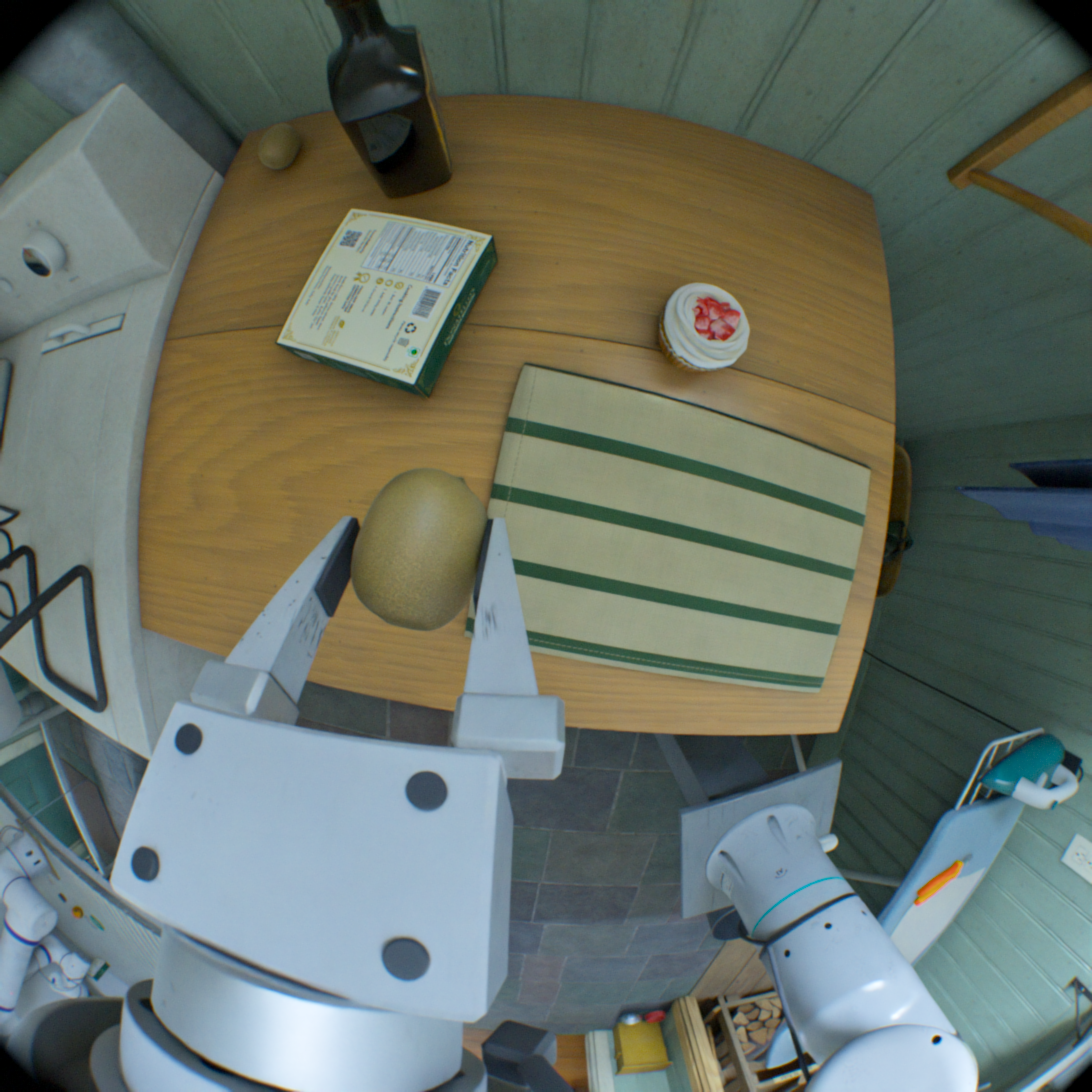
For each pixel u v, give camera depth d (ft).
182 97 0.442
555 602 1.014
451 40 0.593
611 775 4.287
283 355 0.939
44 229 0.390
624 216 0.917
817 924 0.819
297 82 0.640
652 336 0.963
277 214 0.873
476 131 0.863
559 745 0.239
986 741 2.006
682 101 0.788
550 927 4.612
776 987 0.759
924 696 2.840
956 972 1.212
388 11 0.443
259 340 0.929
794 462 0.989
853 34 0.316
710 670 1.042
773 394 0.985
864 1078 0.245
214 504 0.980
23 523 0.882
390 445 0.980
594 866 4.458
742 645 1.040
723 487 0.991
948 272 1.073
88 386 0.842
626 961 4.778
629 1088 3.681
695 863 1.391
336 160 0.855
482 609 0.325
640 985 4.908
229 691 0.240
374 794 0.171
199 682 0.240
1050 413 1.573
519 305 0.946
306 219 0.884
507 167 0.887
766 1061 1.726
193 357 0.922
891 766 3.010
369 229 0.792
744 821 1.357
